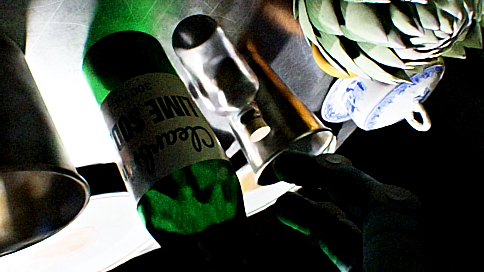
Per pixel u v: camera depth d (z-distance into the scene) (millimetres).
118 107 197
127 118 192
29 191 189
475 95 1460
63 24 203
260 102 279
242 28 283
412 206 108
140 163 181
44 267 445
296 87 413
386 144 3768
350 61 180
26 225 181
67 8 196
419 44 170
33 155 140
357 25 161
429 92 444
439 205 3552
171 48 262
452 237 3813
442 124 3003
